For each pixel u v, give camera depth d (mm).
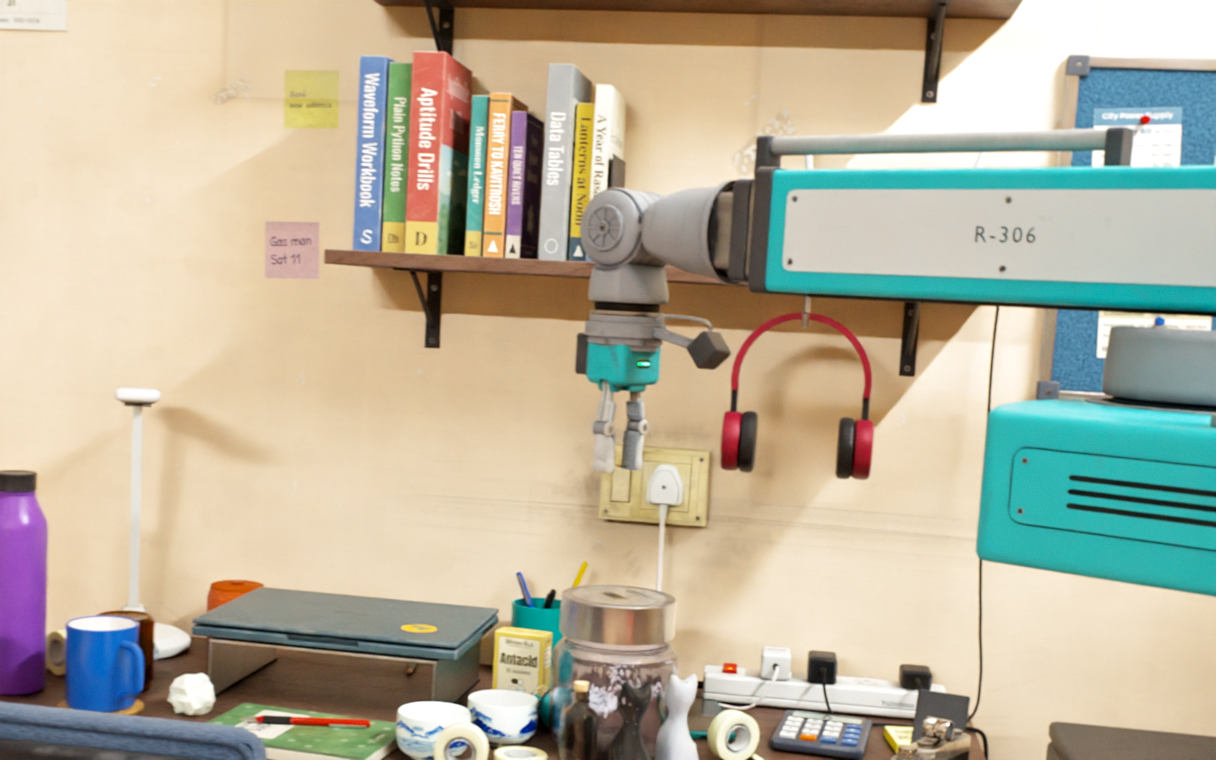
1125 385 1029
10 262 2207
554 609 2024
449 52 2061
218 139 2133
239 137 2128
